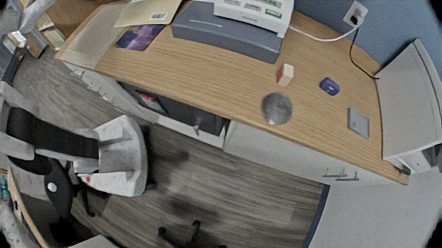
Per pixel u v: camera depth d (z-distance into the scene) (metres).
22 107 0.180
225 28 0.378
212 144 1.137
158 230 0.946
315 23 0.432
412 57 0.165
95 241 0.691
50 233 0.554
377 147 0.335
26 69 1.725
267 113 0.350
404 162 0.241
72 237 0.769
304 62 0.425
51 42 0.633
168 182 1.129
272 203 1.086
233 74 0.397
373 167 0.313
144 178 0.891
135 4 0.477
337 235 0.641
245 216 1.053
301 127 0.354
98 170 0.890
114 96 0.807
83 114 1.292
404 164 0.242
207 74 0.395
